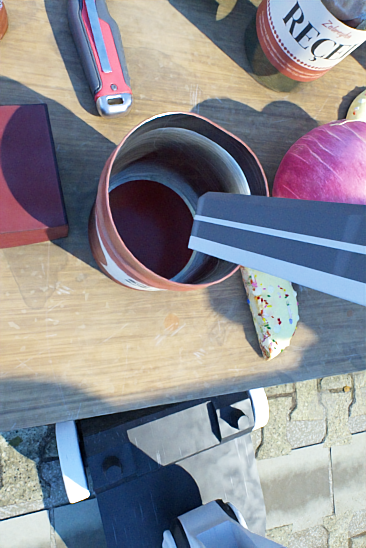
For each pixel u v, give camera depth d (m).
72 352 0.256
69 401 0.254
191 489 0.941
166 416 0.903
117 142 0.272
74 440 0.849
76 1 0.245
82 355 0.258
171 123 0.186
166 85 0.287
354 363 0.340
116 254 0.180
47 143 0.207
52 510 0.992
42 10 0.258
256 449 1.209
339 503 1.312
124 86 0.257
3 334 0.242
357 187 0.234
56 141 0.257
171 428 0.906
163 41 0.288
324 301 0.331
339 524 1.306
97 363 0.261
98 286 0.264
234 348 0.299
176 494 0.927
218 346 0.294
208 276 0.212
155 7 0.286
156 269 0.274
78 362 0.257
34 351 0.248
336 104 0.344
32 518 0.970
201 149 0.214
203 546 0.685
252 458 1.004
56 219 0.206
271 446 1.223
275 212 0.062
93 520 1.025
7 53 0.249
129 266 0.182
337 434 1.318
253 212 0.067
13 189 0.199
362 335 0.345
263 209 0.065
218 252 0.075
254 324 0.306
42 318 0.250
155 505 0.908
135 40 0.280
